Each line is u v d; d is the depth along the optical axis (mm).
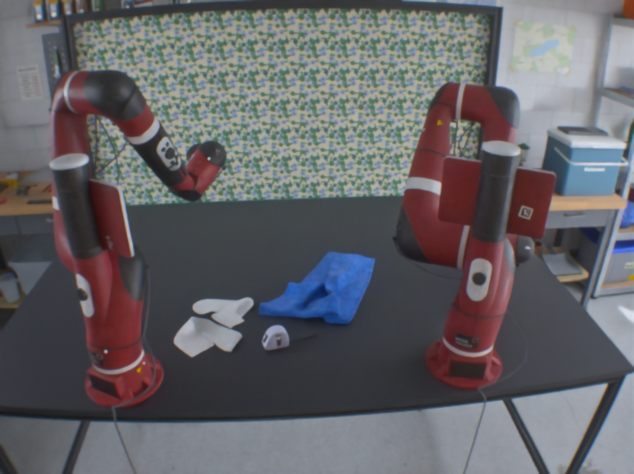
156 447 1998
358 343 1349
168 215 2124
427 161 1242
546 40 2675
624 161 2510
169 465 1914
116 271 1058
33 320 1406
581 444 1386
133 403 1117
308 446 2035
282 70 2016
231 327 1408
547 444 1984
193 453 1981
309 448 2025
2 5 2296
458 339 1165
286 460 1965
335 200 2273
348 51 2003
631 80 2826
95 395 1125
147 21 1869
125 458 1928
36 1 2202
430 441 2048
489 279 1092
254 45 1958
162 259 1770
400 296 1559
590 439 1347
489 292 1105
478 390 1155
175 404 1128
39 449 1917
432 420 2160
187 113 2062
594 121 2909
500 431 2077
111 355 1080
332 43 1982
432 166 1237
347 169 2245
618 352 1267
